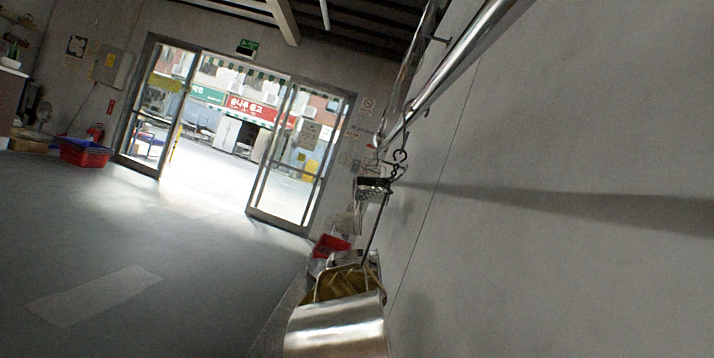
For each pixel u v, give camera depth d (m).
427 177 0.463
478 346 0.173
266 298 1.216
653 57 0.116
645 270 0.092
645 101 0.114
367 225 1.180
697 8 0.099
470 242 0.236
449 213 0.309
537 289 0.142
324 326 0.129
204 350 0.792
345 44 2.326
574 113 0.160
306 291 0.876
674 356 0.073
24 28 2.569
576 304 0.116
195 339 0.822
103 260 1.032
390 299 0.420
